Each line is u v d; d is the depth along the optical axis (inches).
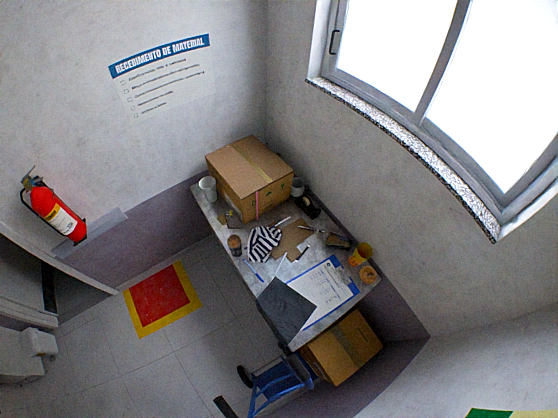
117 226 44.40
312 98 30.80
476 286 18.08
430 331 28.74
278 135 45.94
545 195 7.73
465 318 20.65
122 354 53.00
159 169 40.84
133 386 47.71
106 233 43.50
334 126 30.33
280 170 38.81
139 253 56.89
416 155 19.98
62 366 45.71
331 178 37.83
